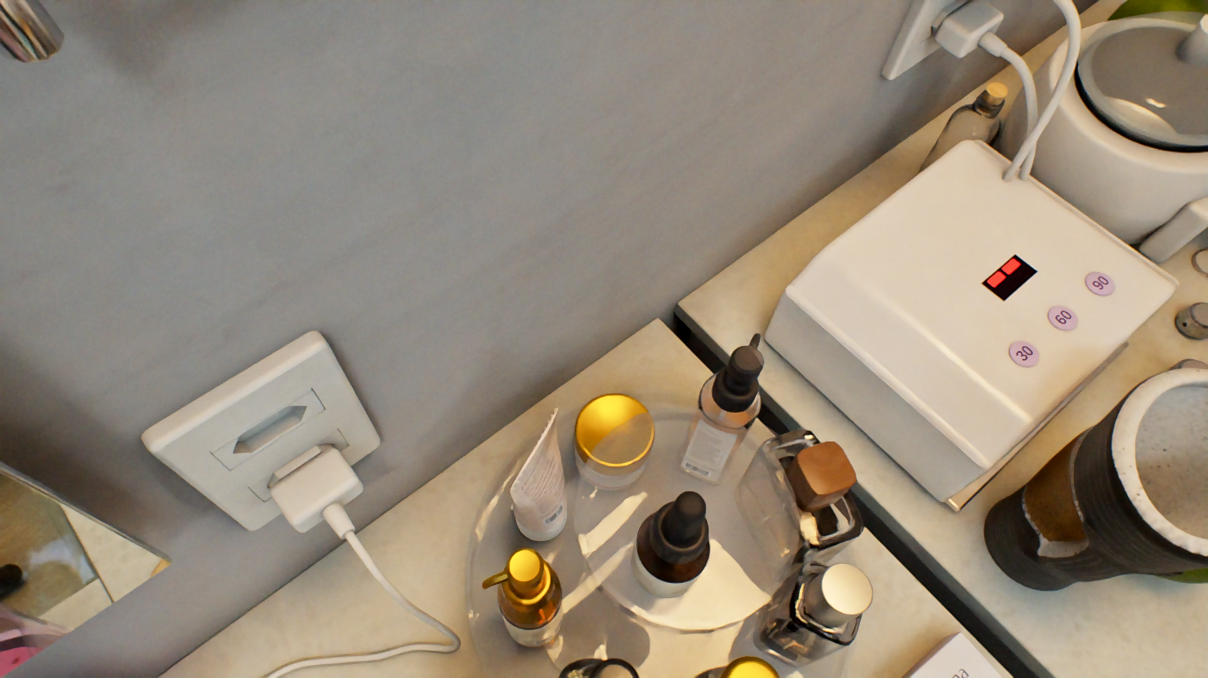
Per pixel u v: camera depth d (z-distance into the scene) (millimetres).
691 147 461
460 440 546
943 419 507
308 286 328
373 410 437
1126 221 623
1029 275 533
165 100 230
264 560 482
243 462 373
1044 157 629
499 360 496
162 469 352
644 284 563
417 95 292
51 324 260
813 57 482
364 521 538
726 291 640
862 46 518
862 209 682
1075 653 520
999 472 575
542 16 305
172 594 438
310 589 524
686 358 610
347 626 514
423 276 376
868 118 621
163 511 376
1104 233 564
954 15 536
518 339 492
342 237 320
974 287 529
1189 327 624
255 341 331
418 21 268
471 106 314
